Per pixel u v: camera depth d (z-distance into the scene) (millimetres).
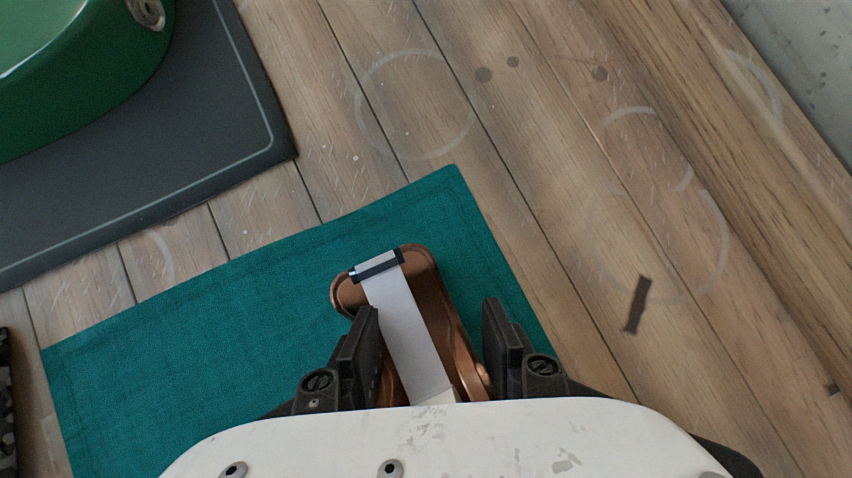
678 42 167
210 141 197
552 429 54
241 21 214
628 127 199
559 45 209
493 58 208
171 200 191
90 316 184
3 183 194
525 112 202
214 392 176
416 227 190
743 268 184
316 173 197
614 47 205
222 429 173
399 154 198
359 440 54
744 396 173
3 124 173
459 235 188
